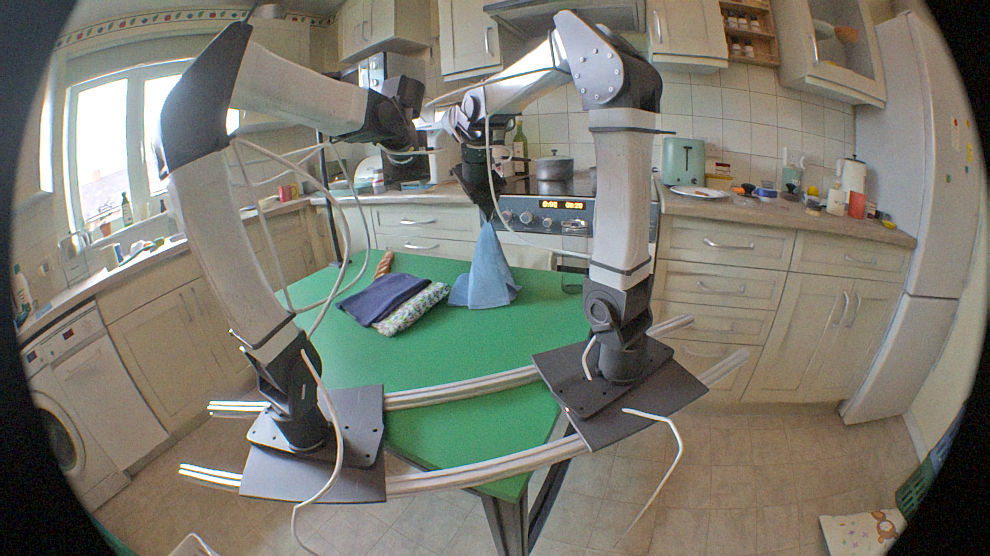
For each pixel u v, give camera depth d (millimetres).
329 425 299
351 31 1377
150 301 709
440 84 1608
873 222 525
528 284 758
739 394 868
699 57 816
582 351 458
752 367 821
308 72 248
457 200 1085
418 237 1271
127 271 579
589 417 325
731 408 959
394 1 1203
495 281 671
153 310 716
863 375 549
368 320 603
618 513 705
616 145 293
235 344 1139
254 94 196
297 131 1873
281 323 242
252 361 246
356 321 623
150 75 774
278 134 1730
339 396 373
